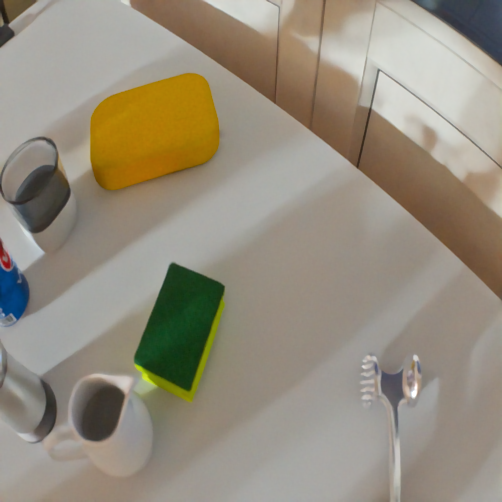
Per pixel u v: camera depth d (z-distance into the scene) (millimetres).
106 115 564
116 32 727
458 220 646
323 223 527
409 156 660
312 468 395
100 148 535
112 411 406
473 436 400
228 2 769
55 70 683
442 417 413
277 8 691
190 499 381
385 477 388
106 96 640
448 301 477
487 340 452
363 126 698
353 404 425
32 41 738
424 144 622
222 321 468
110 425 401
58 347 449
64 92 651
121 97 581
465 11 2203
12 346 447
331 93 689
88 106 631
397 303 477
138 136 542
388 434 387
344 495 381
